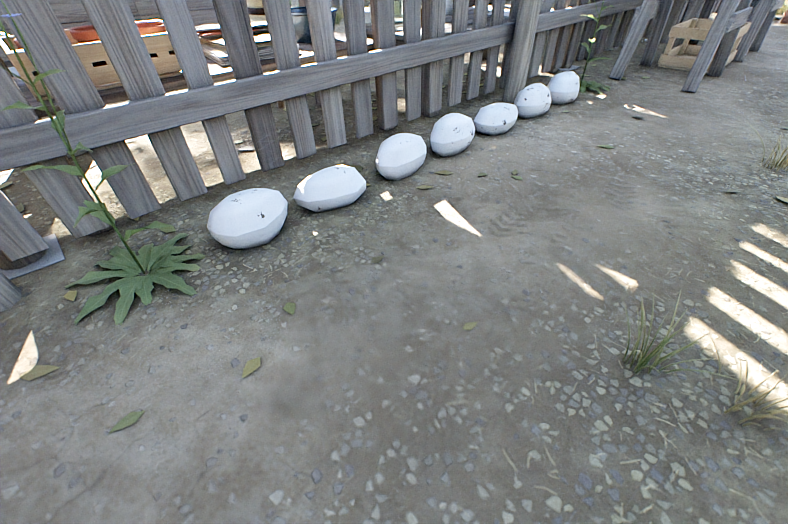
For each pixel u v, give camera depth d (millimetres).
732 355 659
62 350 693
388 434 563
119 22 764
